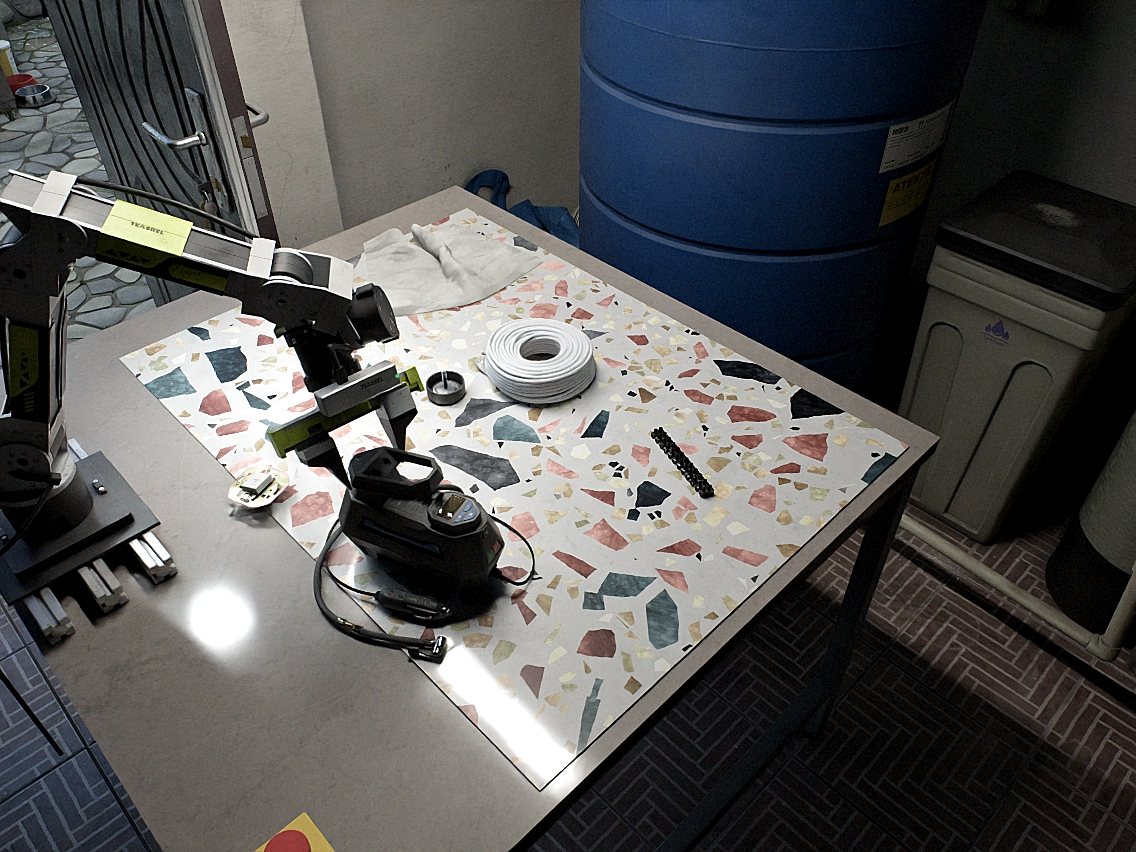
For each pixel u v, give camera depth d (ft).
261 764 3.025
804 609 6.869
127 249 2.840
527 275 5.367
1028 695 6.304
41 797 5.747
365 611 3.494
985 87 7.597
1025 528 7.501
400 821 2.877
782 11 4.824
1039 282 5.821
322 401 3.042
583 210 6.743
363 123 8.195
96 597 3.437
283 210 7.028
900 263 6.345
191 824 2.870
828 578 7.098
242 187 4.969
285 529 3.820
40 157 12.985
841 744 6.023
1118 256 5.730
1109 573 6.365
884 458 4.153
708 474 4.073
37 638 3.410
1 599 6.944
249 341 4.856
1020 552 7.302
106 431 4.312
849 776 5.852
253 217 5.099
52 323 3.036
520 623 3.451
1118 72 6.832
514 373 4.346
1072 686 6.359
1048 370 6.120
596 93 5.912
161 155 6.092
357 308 3.168
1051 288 5.783
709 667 3.392
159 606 3.524
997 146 7.755
